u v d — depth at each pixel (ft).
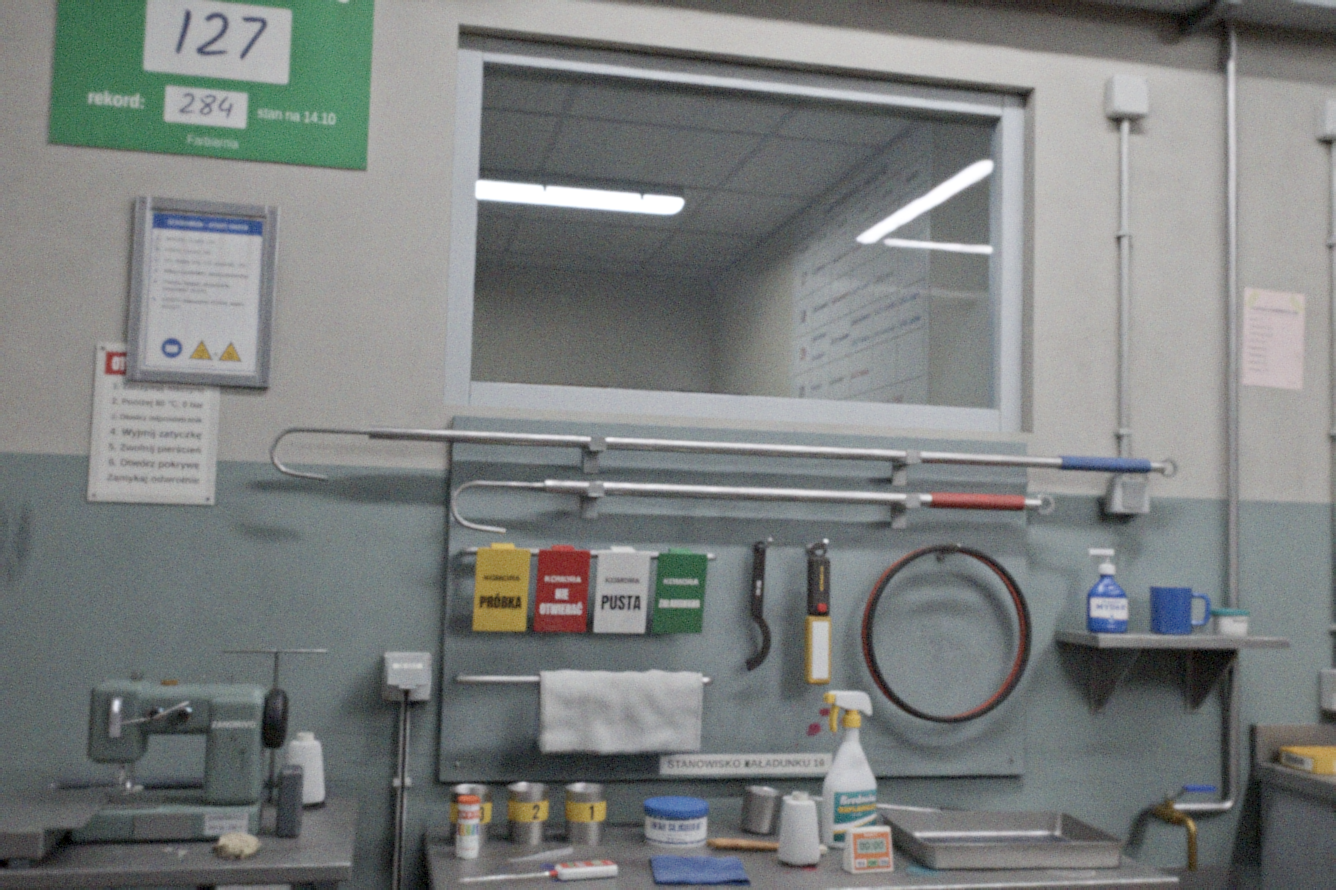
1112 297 8.929
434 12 8.046
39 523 7.364
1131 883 6.886
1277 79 9.331
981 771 8.436
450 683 7.745
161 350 7.554
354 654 7.688
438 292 7.936
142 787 6.550
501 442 7.758
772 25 8.522
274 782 7.356
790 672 8.203
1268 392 9.144
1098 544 8.782
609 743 7.658
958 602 8.479
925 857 7.011
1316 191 9.339
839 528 8.337
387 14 7.982
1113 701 8.728
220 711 6.256
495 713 7.791
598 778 7.898
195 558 7.532
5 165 7.451
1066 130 8.938
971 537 8.529
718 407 8.427
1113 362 8.897
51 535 7.374
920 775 8.345
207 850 6.046
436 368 7.903
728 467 8.204
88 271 7.510
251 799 6.268
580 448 7.889
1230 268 9.044
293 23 7.842
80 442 7.439
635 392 8.315
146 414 7.516
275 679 7.213
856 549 8.352
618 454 8.057
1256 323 9.156
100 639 7.393
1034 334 8.783
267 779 7.355
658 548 8.073
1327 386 9.251
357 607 7.710
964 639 8.471
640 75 8.462
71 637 7.361
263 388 7.677
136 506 7.482
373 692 7.697
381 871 7.639
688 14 8.402
